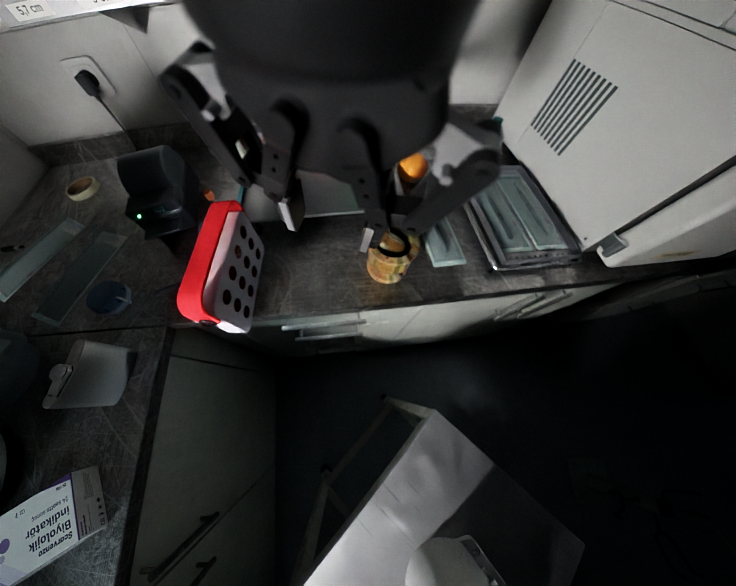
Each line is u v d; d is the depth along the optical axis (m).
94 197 0.551
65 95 0.485
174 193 0.419
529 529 0.367
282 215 0.156
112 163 0.620
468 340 1.256
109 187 0.568
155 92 0.517
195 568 0.393
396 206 0.120
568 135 0.433
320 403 1.114
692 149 0.265
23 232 0.498
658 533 0.660
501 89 0.595
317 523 0.560
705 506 0.858
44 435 0.303
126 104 0.529
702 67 0.242
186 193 0.462
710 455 0.950
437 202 0.094
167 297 0.414
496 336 1.264
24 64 0.420
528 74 0.502
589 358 1.194
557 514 0.882
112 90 0.490
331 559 0.354
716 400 1.065
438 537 0.366
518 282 0.426
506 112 0.590
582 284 0.433
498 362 1.196
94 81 0.461
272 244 0.469
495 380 1.154
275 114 0.067
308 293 0.417
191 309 0.260
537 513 0.377
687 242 0.327
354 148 0.072
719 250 0.377
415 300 0.410
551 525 0.368
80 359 0.273
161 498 0.350
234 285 0.334
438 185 0.092
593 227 0.411
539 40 0.458
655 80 0.289
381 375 1.176
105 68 0.457
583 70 0.384
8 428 0.305
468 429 1.051
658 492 0.896
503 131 0.613
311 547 0.467
